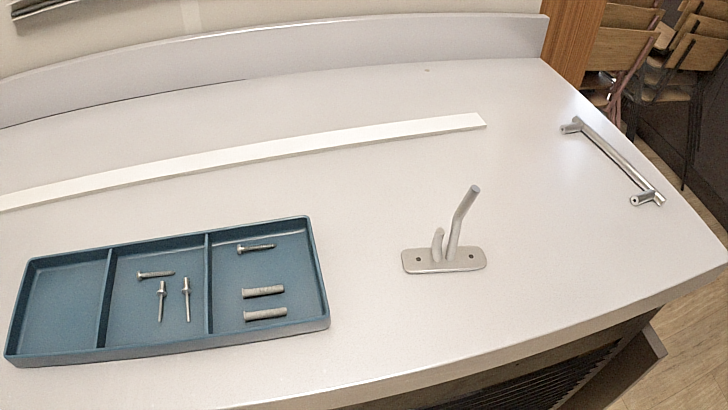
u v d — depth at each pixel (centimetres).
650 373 114.3
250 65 53.2
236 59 52.1
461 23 56.4
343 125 47.0
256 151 42.4
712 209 167.9
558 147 45.9
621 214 38.4
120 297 29.6
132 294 29.9
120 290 30.0
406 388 29.2
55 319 27.4
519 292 31.9
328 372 26.9
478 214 37.8
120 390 24.6
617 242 35.8
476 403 47.2
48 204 36.7
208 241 32.7
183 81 52.0
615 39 112.3
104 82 48.4
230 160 41.3
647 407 106.2
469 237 35.8
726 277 141.3
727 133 153.8
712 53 129.2
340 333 29.1
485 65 59.8
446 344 28.6
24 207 35.9
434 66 58.5
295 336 28.7
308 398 26.1
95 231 34.5
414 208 38.1
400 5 54.2
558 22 73.7
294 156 42.7
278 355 27.6
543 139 46.8
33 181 39.1
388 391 28.7
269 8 50.1
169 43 47.8
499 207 38.6
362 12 53.7
